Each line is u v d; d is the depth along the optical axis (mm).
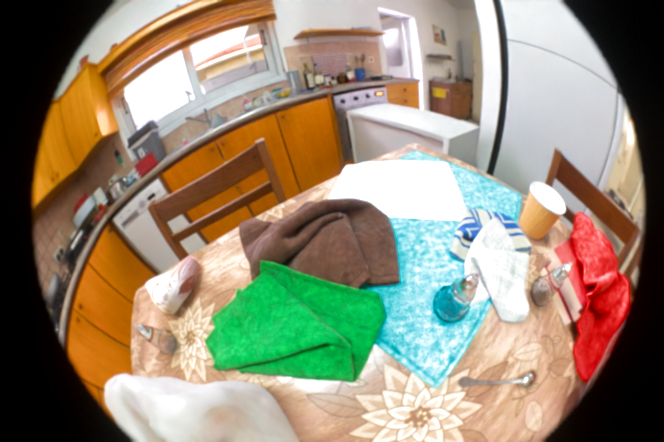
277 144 1241
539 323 110
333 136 1464
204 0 449
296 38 1235
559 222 201
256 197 505
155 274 1004
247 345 170
